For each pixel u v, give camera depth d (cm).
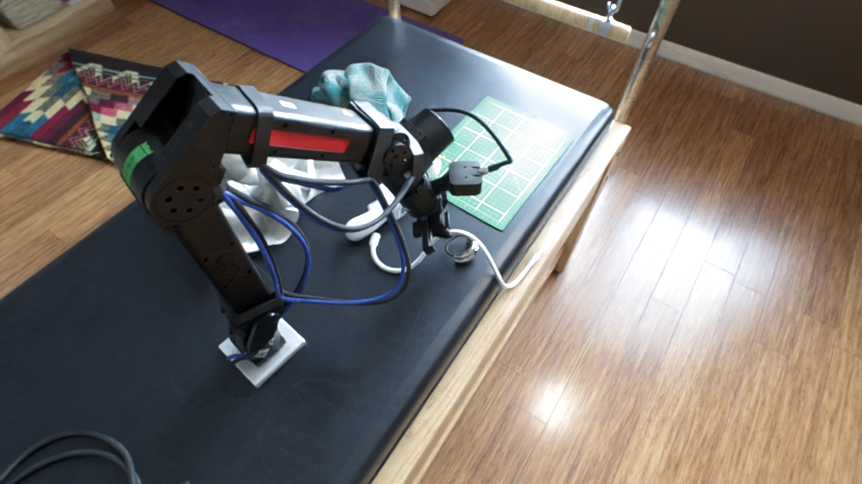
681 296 152.8
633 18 221.1
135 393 69.9
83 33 230.9
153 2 246.5
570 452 126.3
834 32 183.5
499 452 126.1
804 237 166.3
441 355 74.0
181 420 67.8
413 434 73.2
